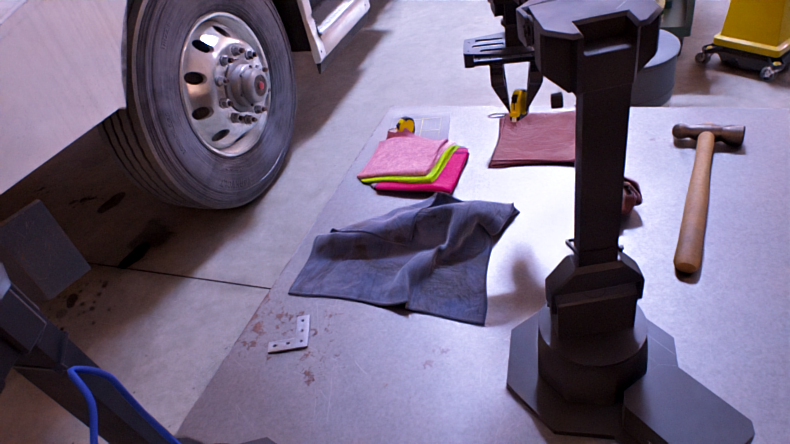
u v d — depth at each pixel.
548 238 0.924
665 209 0.924
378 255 0.966
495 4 0.688
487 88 3.107
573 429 0.667
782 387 0.667
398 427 0.722
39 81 1.588
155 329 2.186
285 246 2.415
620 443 0.649
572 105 2.822
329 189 2.669
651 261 0.848
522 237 0.937
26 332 0.350
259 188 2.677
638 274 0.617
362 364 0.805
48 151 1.630
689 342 0.735
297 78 3.664
